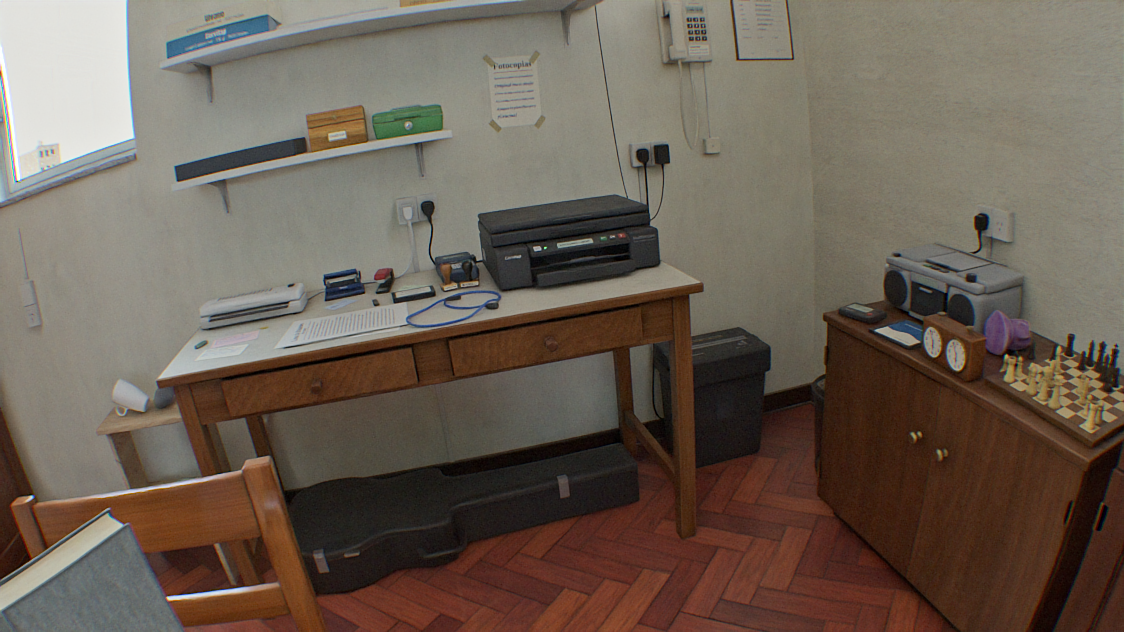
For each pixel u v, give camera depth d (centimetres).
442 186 198.0
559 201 207.3
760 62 207.8
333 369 145.2
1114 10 89.9
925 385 128.3
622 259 176.0
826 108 205.9
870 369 148.1
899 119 171.0
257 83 176.2
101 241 176.7
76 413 188.9
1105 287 106.4
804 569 161.7
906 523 139.0
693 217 218.6
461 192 199.8
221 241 187.1
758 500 195.3
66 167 179.5
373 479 204.3
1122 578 71.8
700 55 199.7
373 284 193.7
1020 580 98.0
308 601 67.2
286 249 192.7
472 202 201.4
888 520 146.4
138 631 38.3
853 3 175.2
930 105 156.1
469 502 188.0
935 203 164.3
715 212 219.8
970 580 114.6
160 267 184.4
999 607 103.8
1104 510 74.5
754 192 220.9
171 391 184.5
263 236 189.9
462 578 177.1
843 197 208.3
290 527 66.6
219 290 191.1
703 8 195.3
